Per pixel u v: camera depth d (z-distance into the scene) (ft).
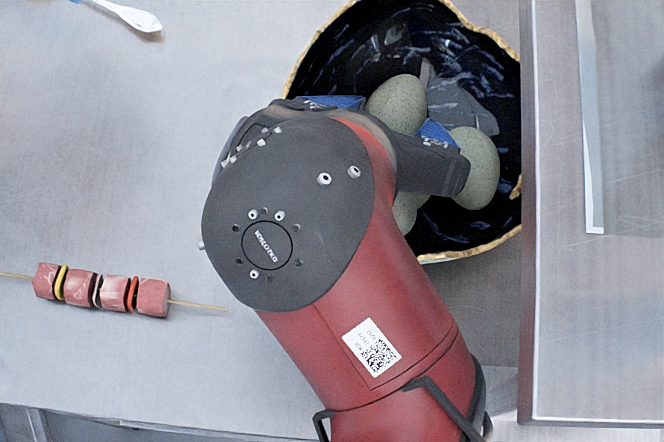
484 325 2.413
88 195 2.544
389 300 1.268
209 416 2.322
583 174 1.164
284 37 2.732
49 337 2.393
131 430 5.133
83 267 2.466
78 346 2.385
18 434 4.636
